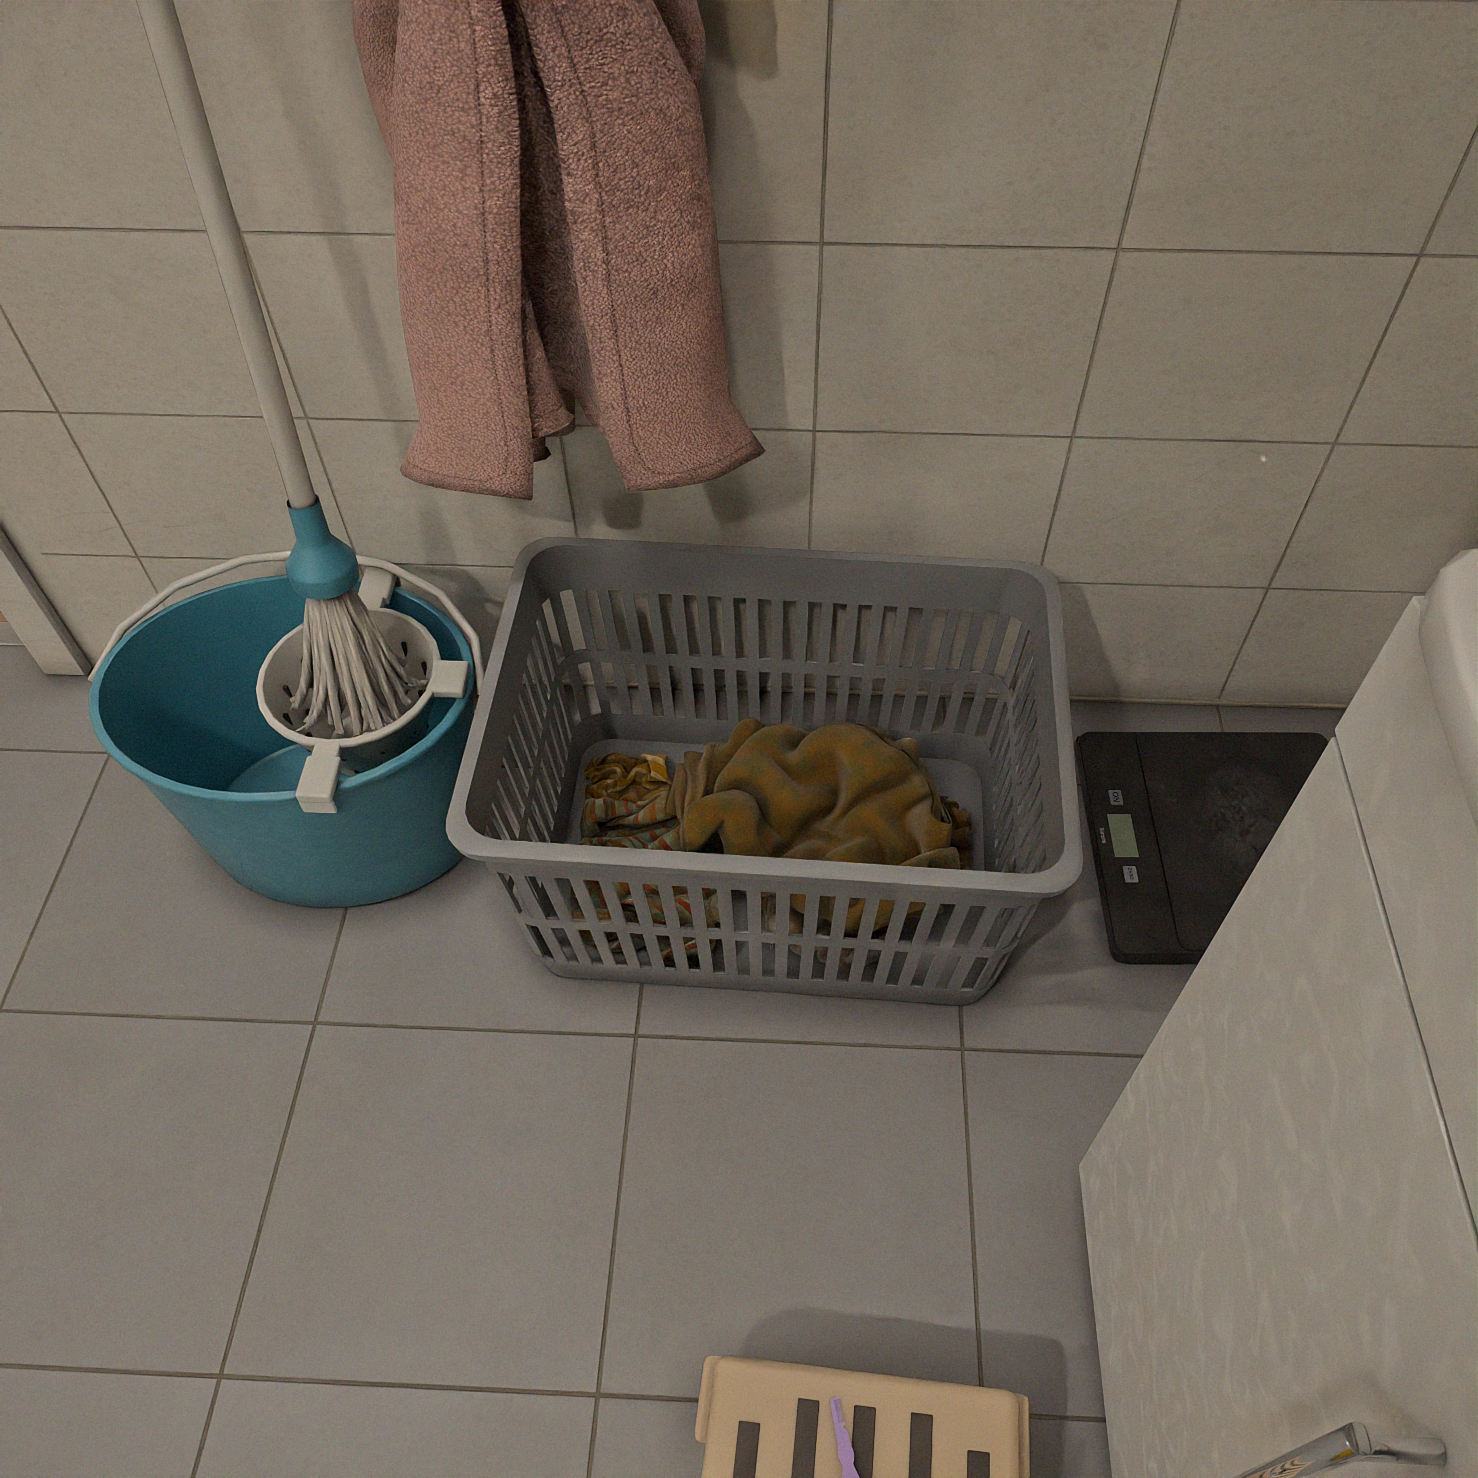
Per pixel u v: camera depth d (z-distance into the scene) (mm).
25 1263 1167
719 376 1044
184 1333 1131
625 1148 1227
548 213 957
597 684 1448
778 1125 1239
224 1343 1126
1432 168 1006
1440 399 1180
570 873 1120
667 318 983
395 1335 1129
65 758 1510
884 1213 1189
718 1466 926
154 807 1467
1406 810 538
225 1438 1081
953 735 1465
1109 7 922
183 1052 1288
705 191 926
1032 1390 1099
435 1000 1321
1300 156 1004
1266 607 1411
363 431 1269
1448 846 502
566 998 1321
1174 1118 843
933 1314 1136
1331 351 1145
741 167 1032
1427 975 516
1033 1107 1248
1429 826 518
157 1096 1261
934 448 1253
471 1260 1166
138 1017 1312
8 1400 1100
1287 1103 655
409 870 1355
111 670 1272
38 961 1351
